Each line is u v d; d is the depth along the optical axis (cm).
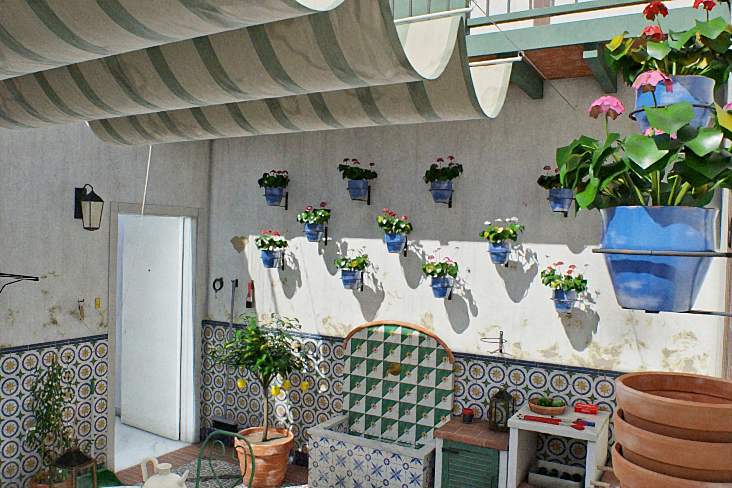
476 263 410.7
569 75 373.7
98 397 438.3
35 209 392.3
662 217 74.5
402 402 430.3
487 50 321.5
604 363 368.7
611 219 79.8
